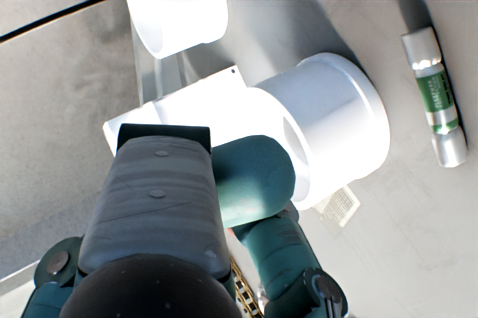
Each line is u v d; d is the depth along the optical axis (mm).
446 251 195
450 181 175
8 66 451
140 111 276
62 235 715
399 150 197
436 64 148
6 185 599
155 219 50
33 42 449
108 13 484
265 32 252
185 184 61
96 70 544
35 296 98
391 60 177
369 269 266
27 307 97
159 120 280
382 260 249
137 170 64
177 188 59
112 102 610
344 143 187
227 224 111
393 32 168
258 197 104
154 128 86
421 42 144
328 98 187
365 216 246
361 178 234
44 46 463
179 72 407
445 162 157
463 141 153
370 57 187
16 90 484
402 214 215
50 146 598
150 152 72
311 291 117
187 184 61
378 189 224
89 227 52
